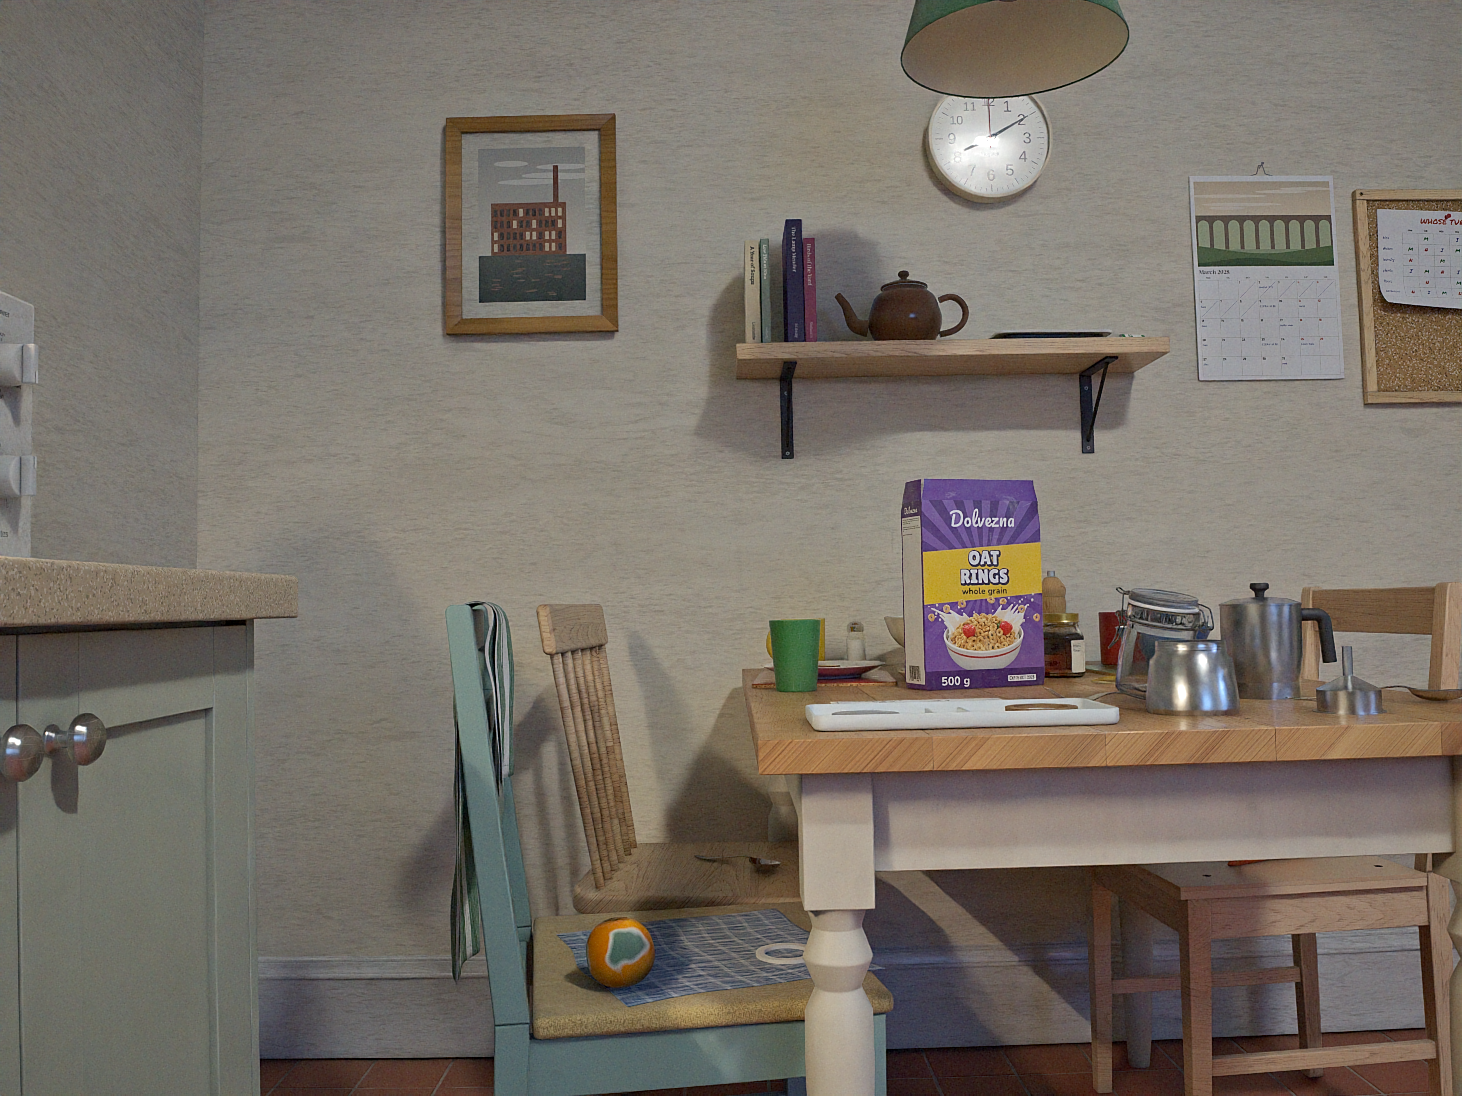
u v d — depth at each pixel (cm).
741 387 235.9
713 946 144.3
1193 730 108.6
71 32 188.6
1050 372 234.4
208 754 101.0
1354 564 234.7
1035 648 168.1
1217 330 236.1
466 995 227.7
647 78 239.0
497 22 239.4
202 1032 98.5
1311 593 211.7
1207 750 108.5
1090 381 235.8
